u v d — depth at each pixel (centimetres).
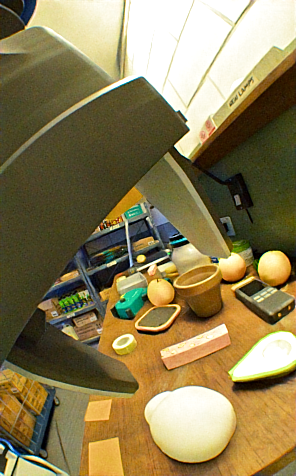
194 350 25.8
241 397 15.2
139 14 41.0
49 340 5.3
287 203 39.4
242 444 8.7
